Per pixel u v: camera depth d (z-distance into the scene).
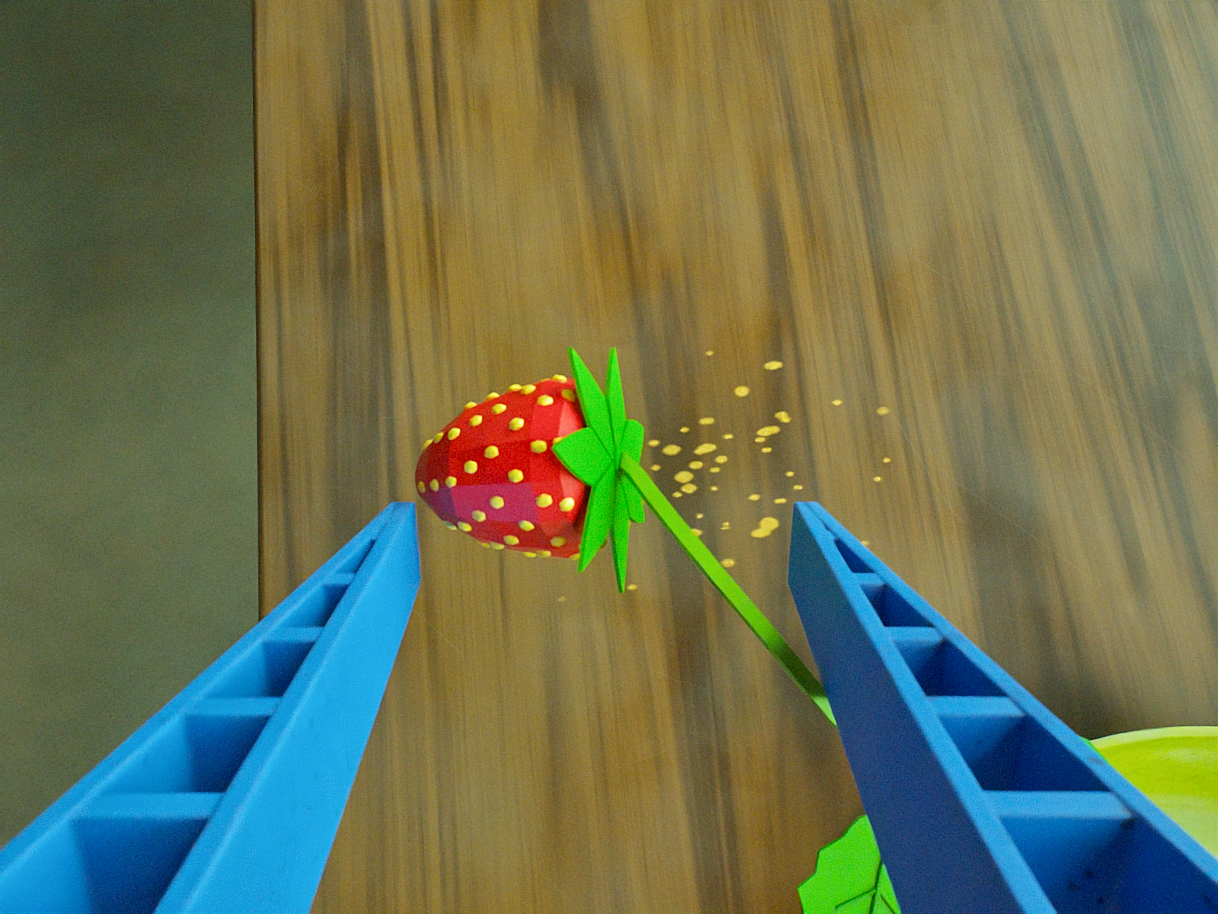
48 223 1.180
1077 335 0.294
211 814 0.083
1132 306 0.296
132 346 1.131
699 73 0.326
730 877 0.259
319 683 0.105
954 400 0.291
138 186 1.188
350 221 0.317
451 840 0.265
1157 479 0.282
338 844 0.266
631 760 0.268
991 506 0.282
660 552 0.283
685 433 0.292
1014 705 0.100
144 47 1.241
